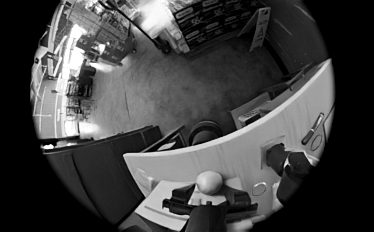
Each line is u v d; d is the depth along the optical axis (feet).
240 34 2.941
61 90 14.543
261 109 0.784
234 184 0.380
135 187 1.254
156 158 0.747
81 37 2.162
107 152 1.326
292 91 0.528
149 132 3.128
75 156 0.606
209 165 0.564
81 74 7.236
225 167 0.512
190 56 3.861
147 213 0.226
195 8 1.628
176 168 0.656
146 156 0.796
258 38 2.247
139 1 9.564
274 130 0.417
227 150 0.541
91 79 10.182
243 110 2.246
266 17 1.402
